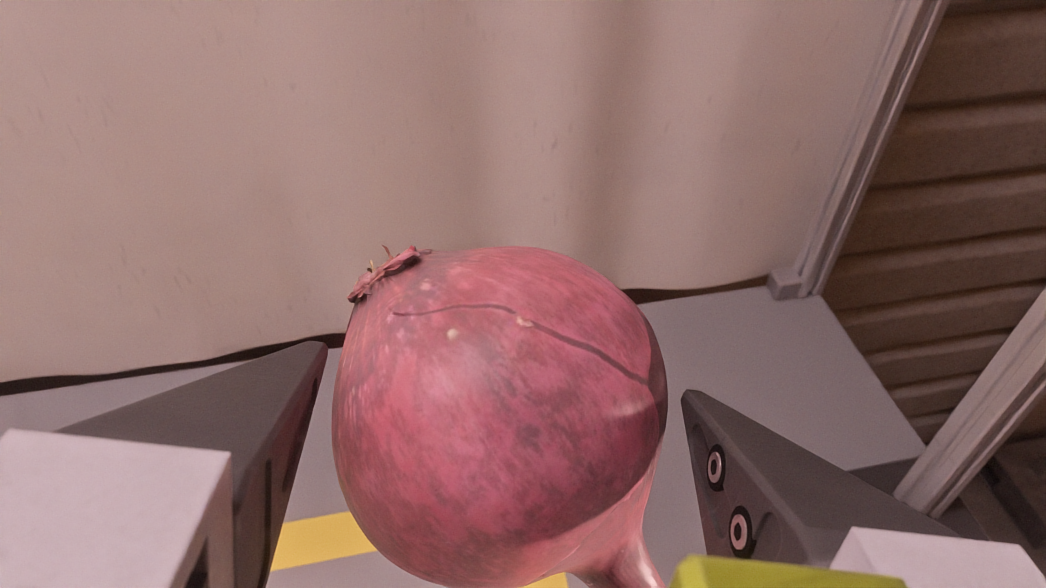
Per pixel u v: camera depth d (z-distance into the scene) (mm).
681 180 502
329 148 424
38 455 74
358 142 424
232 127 405
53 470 73
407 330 133
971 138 679
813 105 478
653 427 140
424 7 380
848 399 505
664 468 464
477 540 127
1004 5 591
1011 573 87
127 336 490
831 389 511
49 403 490
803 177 524
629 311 145
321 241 475
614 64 427
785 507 106
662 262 557
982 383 359
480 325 129
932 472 410
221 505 79
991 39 603
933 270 812
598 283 145
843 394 508
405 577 411
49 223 418
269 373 123
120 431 95
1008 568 87
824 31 440
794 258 586
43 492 71
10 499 69
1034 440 1288
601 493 131
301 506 441
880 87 446
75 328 475
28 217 412
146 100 383
